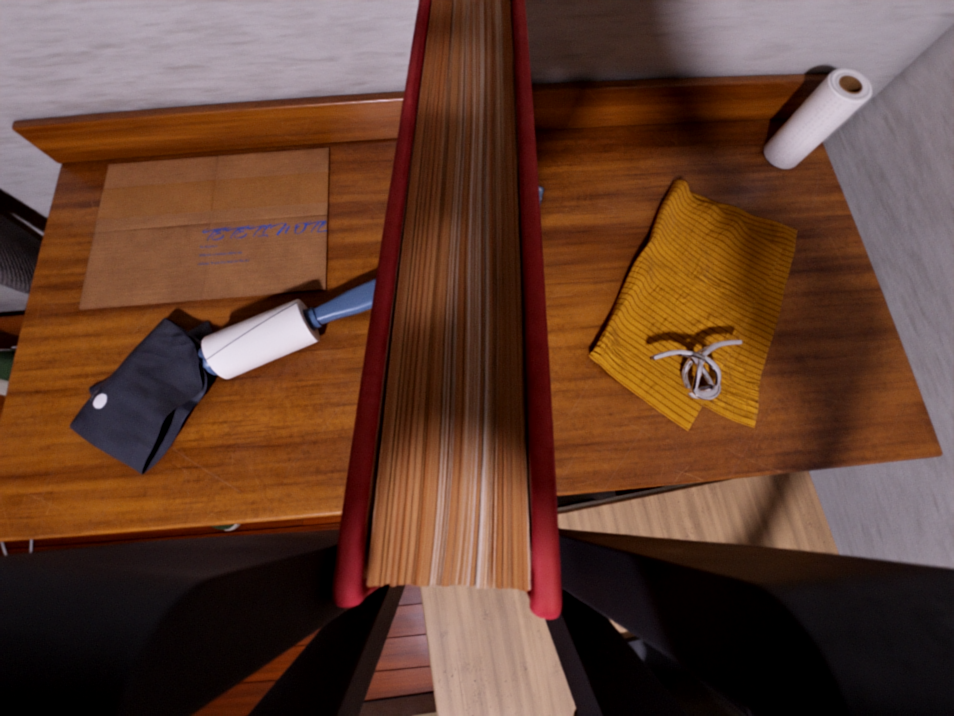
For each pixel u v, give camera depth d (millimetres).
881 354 445
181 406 403
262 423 416
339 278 462
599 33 418
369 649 65
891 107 504
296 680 57
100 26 367
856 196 561
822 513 438
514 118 80
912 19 423
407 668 1089
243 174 495
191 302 452
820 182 507
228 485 399
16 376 426
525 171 72
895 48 456
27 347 435
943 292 466
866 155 542
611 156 513
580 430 418
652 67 461
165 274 457
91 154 491
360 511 51
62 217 480
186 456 406
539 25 406
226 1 359
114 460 404
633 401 427
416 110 82
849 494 608
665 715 53
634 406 425
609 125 522
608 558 53
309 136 498
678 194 482
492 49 90
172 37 384
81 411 394
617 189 500
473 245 71
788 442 417
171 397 396
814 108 440
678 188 483
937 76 450
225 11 367
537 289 62
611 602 52
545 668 395
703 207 486
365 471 53
